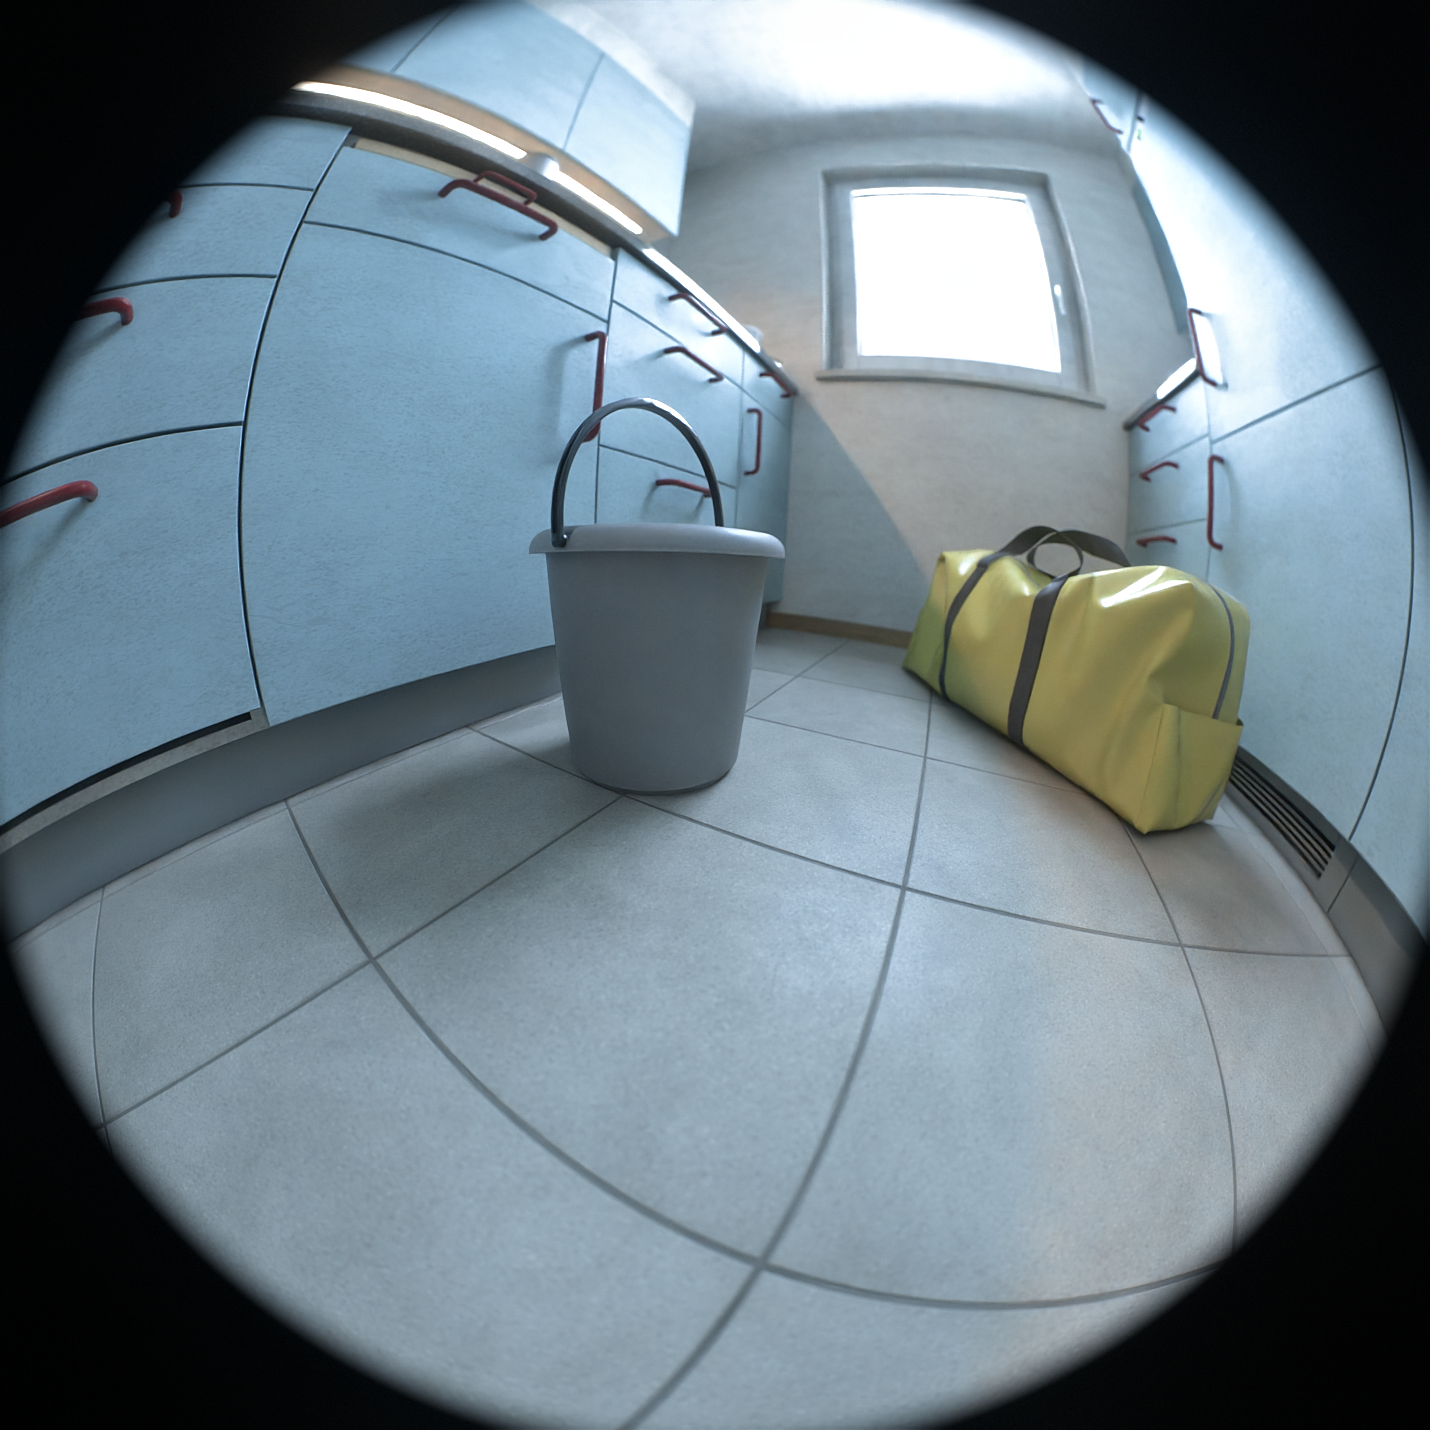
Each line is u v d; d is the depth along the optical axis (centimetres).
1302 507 17.5
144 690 16.1
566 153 43.5
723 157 91.8
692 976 24.9
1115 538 93.3
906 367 114.5
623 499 73.3
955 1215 8.8
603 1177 12.1
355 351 26.0
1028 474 102.5
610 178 57.5
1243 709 37.6
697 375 81.5
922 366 111.7
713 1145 14.3
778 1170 12.9
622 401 35.8
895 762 56.3
